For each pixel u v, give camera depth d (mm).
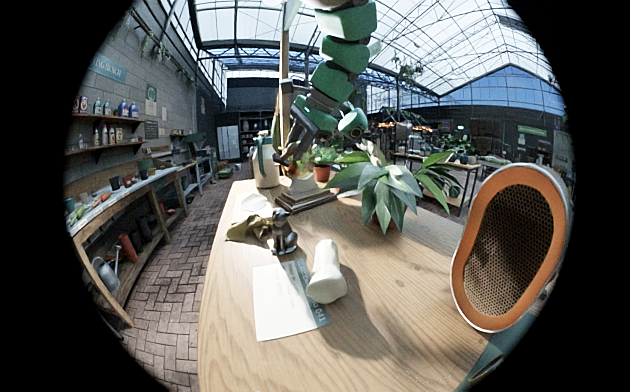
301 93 13311
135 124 1329
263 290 218
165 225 1416
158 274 941
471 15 2358
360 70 248
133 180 994
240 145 8296
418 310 165
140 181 1096
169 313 625
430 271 234
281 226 301
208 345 107
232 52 5928
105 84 521
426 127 11446
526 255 63
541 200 56
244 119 7585
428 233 353
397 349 116
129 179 878
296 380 88
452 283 164
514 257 80
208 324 139
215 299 184
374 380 82
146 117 1677
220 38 3816
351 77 254
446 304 158
